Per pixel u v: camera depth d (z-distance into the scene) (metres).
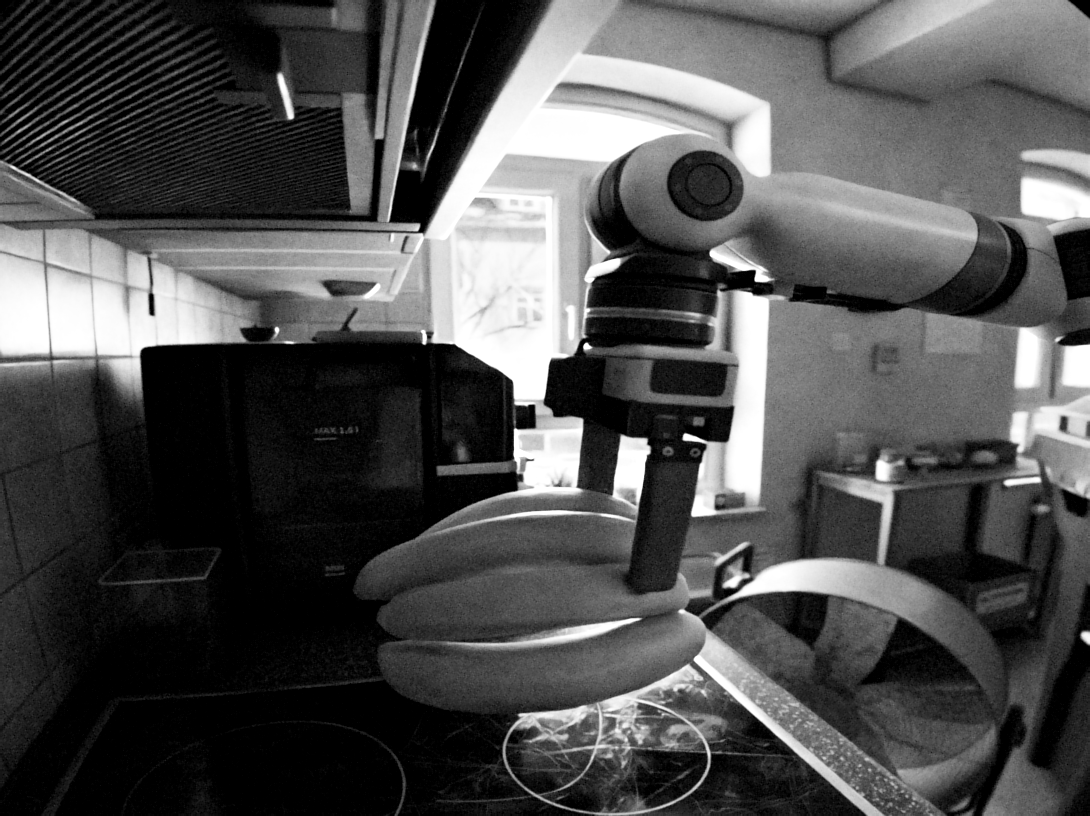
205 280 1.006
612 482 0.370
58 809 0.325
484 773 0.398
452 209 0.394
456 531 0.313
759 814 0.350
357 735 0.440
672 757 0.414
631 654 0.264
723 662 0.558
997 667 1.082
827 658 1.229
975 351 2.289
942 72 1.814
